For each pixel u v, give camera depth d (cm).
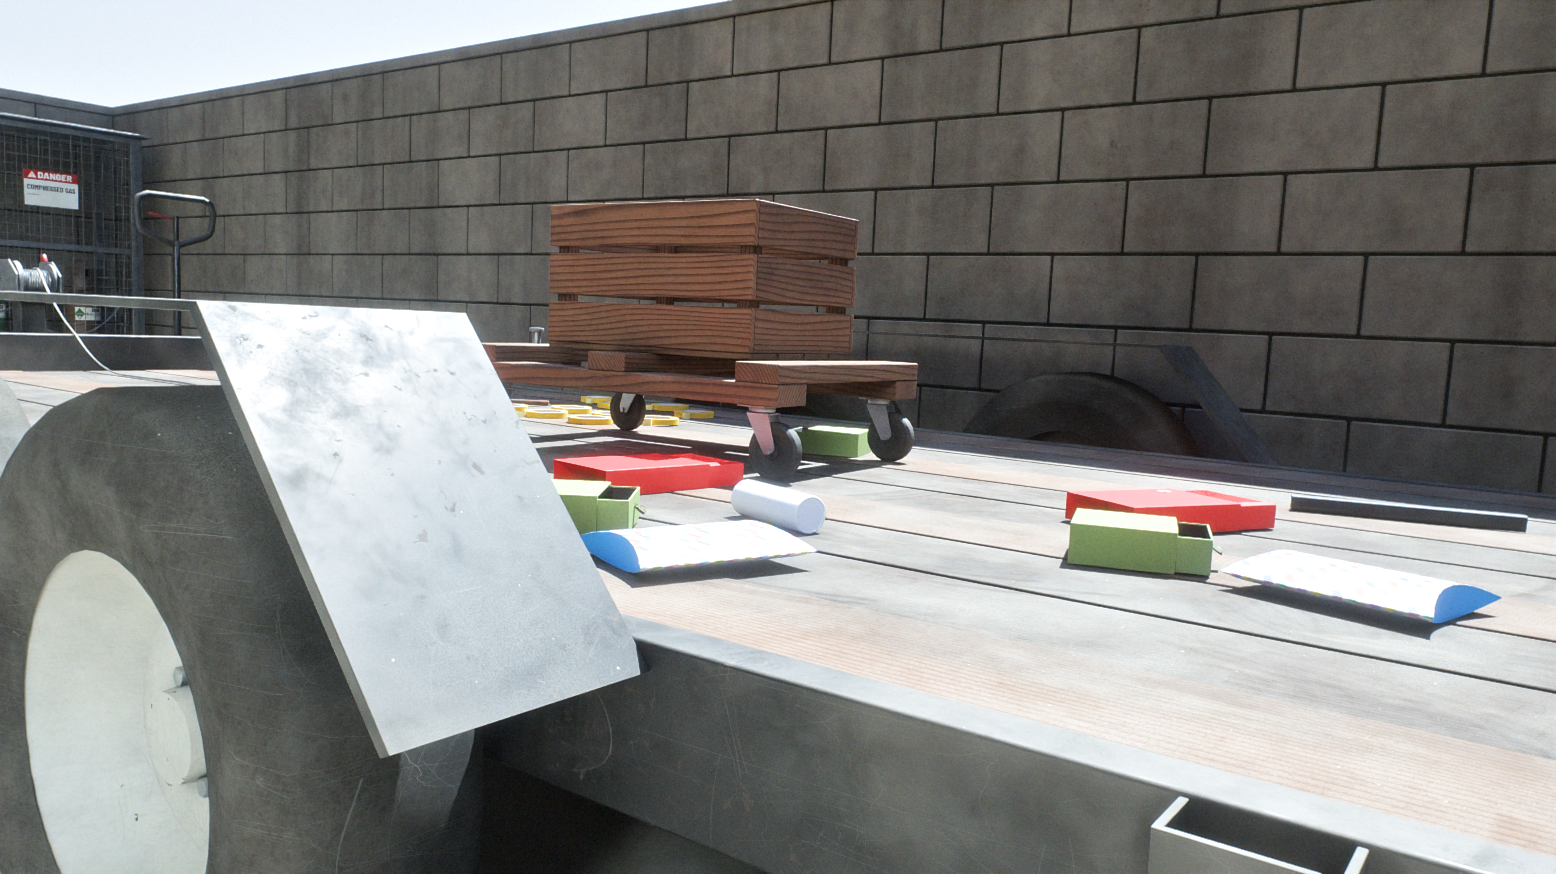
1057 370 313.6
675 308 201.7
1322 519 173.2
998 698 80.2
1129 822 66.3
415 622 76.9
